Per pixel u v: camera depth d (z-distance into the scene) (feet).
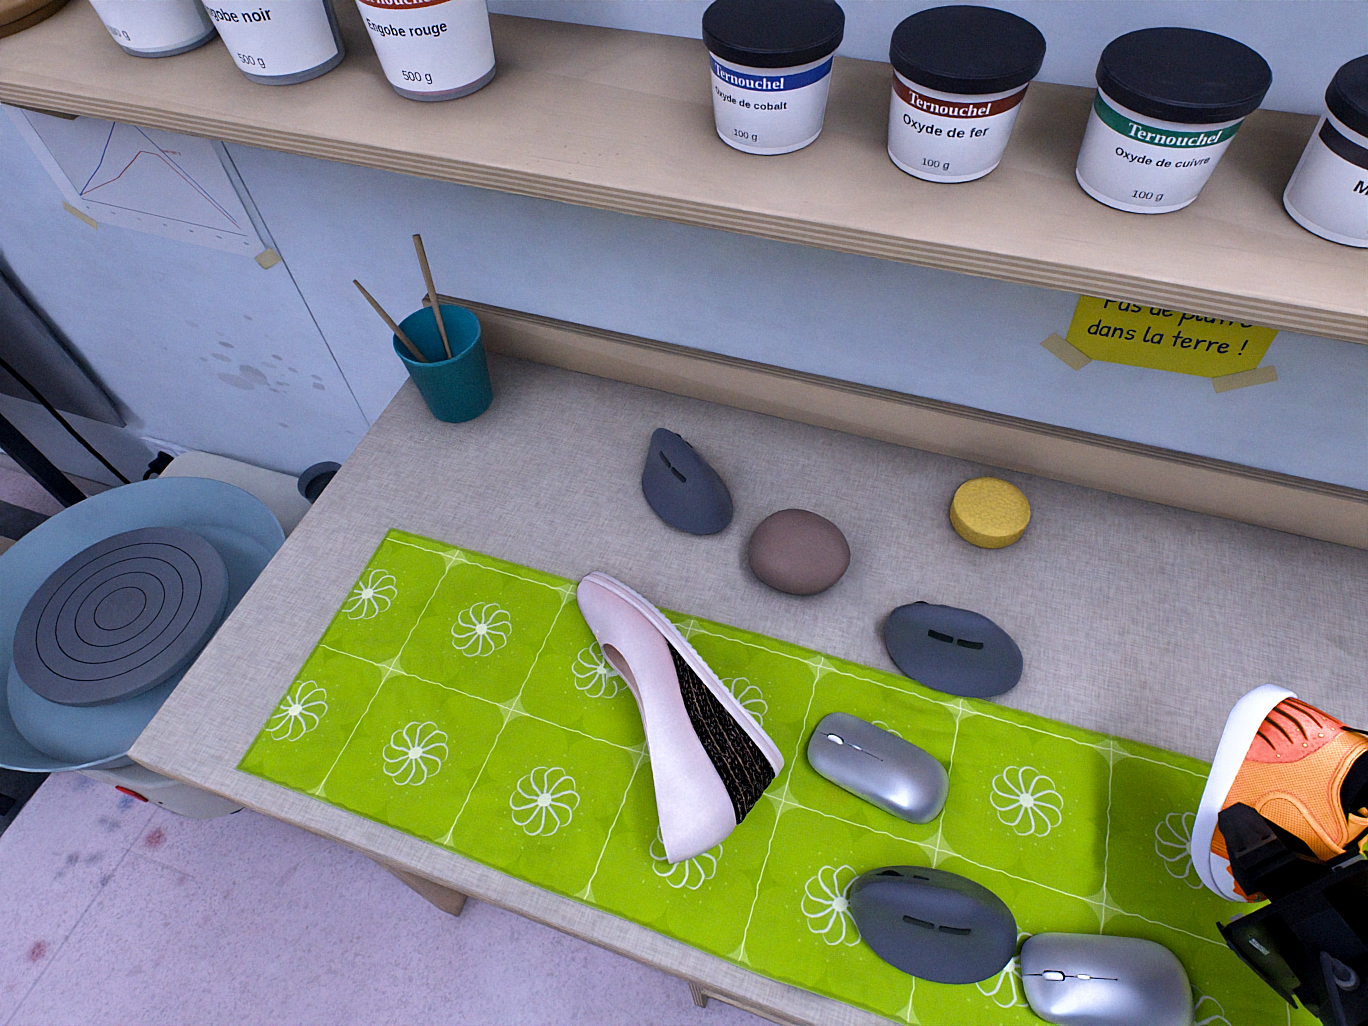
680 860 2.046
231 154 2.988
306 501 4.543
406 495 2.866
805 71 1.630
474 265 3.015
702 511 2.668
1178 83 1.450
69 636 3.753
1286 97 1.790
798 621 2.525
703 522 2.681
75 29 2.262
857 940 2.009
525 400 3.110
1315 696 2.326
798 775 2.247
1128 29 1.789
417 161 1.861
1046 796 2.190
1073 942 1.929
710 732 2.125
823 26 1.622
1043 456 2.730
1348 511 2.498
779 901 2.066
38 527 4.105
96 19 2.293
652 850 2.149
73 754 3.715
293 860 4.704
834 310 2.633
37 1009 4.313
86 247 3.763
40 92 2.096
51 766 3.469
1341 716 2.290
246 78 2.065
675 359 2.951
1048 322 2.411
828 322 2.678
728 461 2.901
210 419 4.692
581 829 2.186
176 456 5.142
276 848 4.747
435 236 2.967
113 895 4.629
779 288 2.637
